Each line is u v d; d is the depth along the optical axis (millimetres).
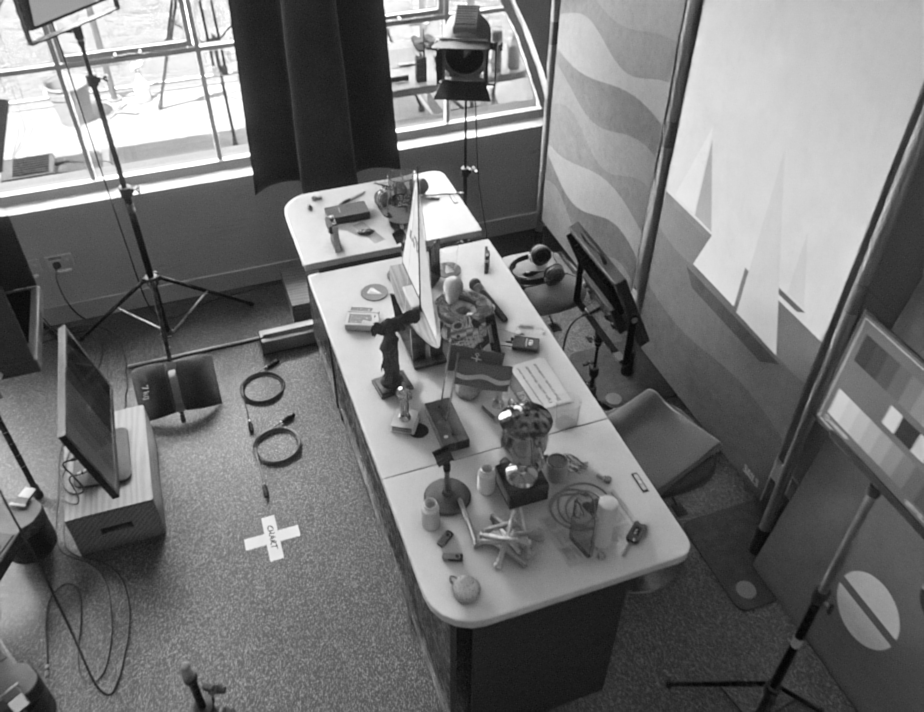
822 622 2700
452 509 2222
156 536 3097
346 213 3270
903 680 2422
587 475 2325
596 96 3433
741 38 2501
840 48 2144
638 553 2134
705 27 2655
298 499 3225
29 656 2744
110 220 3782
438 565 2108
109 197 3446
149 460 3112
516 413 2095
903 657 2414
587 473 2331
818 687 2664
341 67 3422
